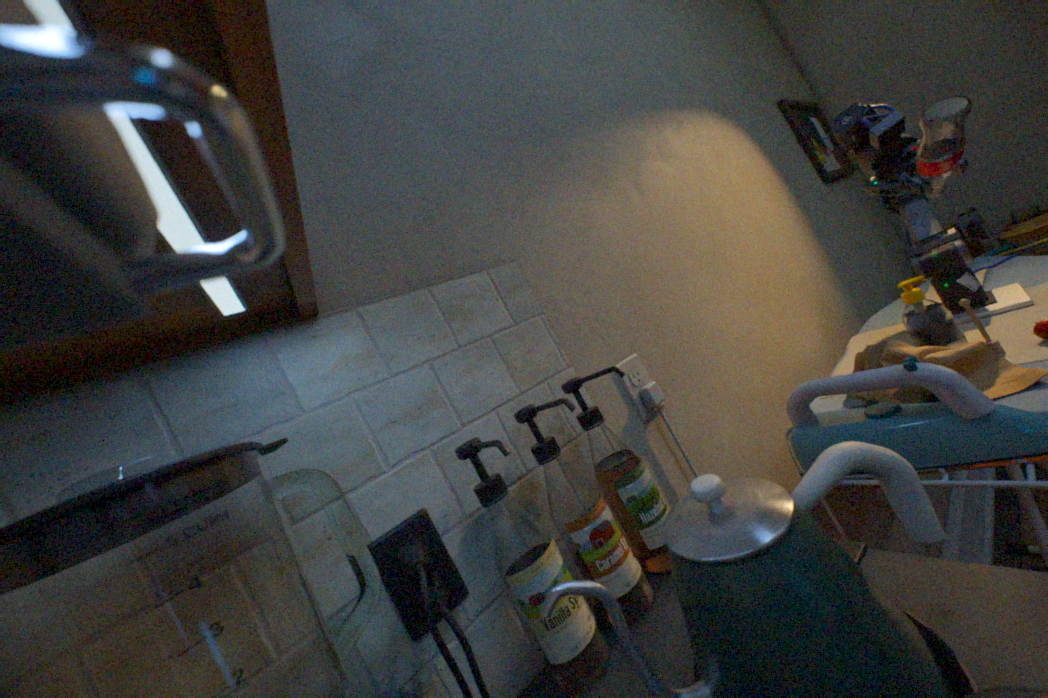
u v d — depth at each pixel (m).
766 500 0.246
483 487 0.385
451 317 0.493
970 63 1.527
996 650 0.235
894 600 0.294
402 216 0.513
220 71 0.166
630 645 0.253
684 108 1.082
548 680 0.395
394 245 0.493
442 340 0.477
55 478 0.285
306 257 0.303
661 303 0.741
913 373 0.457
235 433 0.346
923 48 1.602
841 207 1.550
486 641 0.396
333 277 0.442
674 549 0.253
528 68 0.764
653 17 1.179
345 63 0.545
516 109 0.705
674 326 0.739
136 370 0.326
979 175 1.621
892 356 0.617
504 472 0.463
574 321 0.610
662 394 0.620
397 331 0.452
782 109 1.537
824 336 1.073
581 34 0.917
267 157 0.202
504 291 0.549
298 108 0.486
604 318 0.647
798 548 0.219
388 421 0.415
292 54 0.506
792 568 0.213
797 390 0.578
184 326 0.329
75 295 0.071
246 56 0.154
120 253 0.089
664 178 0.900
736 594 0.219
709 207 0.968
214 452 0.224
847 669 0.196
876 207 1.844
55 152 0.065
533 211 0.642
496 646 0.399
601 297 0.660
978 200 1.650
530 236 0.621
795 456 0.578
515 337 0.534
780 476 0.759
